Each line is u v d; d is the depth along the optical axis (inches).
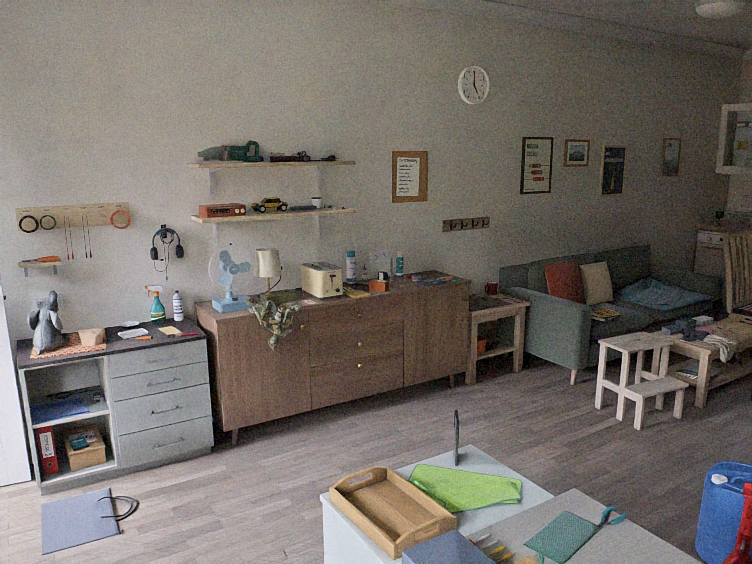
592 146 204.38
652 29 204.44
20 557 97.60
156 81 127.63
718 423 145.76
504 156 183.93
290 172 147.88
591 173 206.57
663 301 191.69
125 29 122.49
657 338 152.37
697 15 181.04
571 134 197.84
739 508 90.36
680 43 218.38
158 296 133.55
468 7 165.36
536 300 176.02
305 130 147.92
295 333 137.31
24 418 125.69
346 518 64.66
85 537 103.11
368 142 157.91
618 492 117.02
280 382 137.56
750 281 189.45
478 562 51.34
